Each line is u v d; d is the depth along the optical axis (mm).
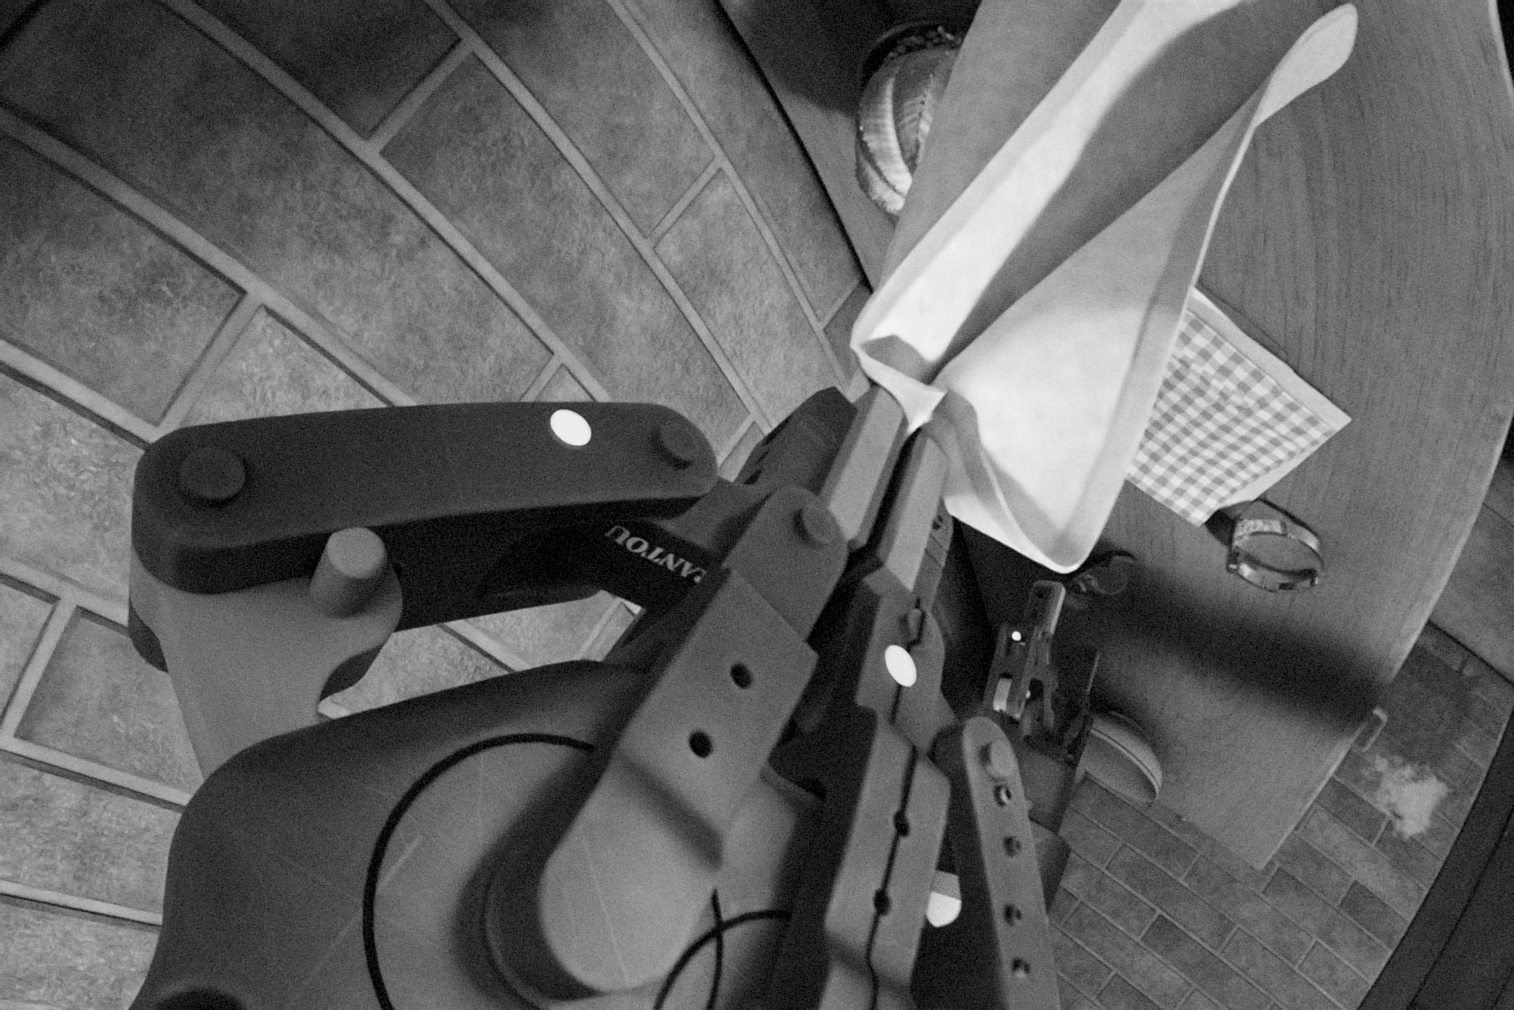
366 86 243
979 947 94
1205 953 1380
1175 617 508
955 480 108
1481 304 118
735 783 70
